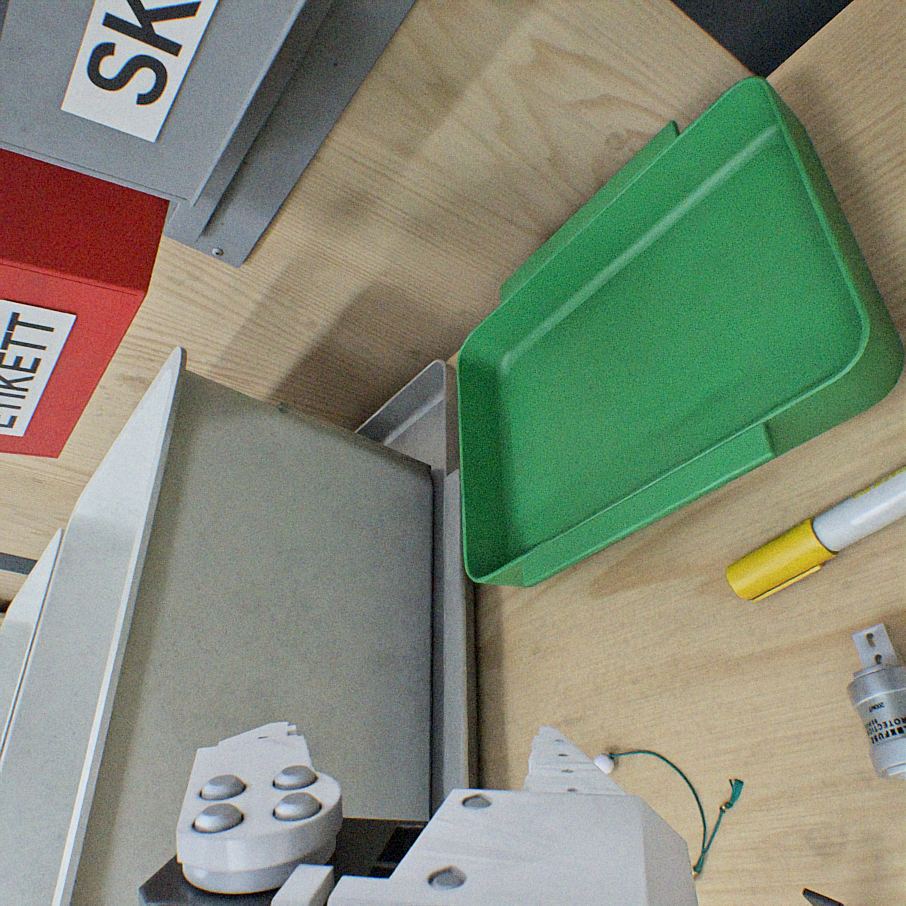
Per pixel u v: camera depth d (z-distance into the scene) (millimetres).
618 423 447
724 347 398
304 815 98
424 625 534
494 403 551
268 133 491
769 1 426
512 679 462
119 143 235
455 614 479
